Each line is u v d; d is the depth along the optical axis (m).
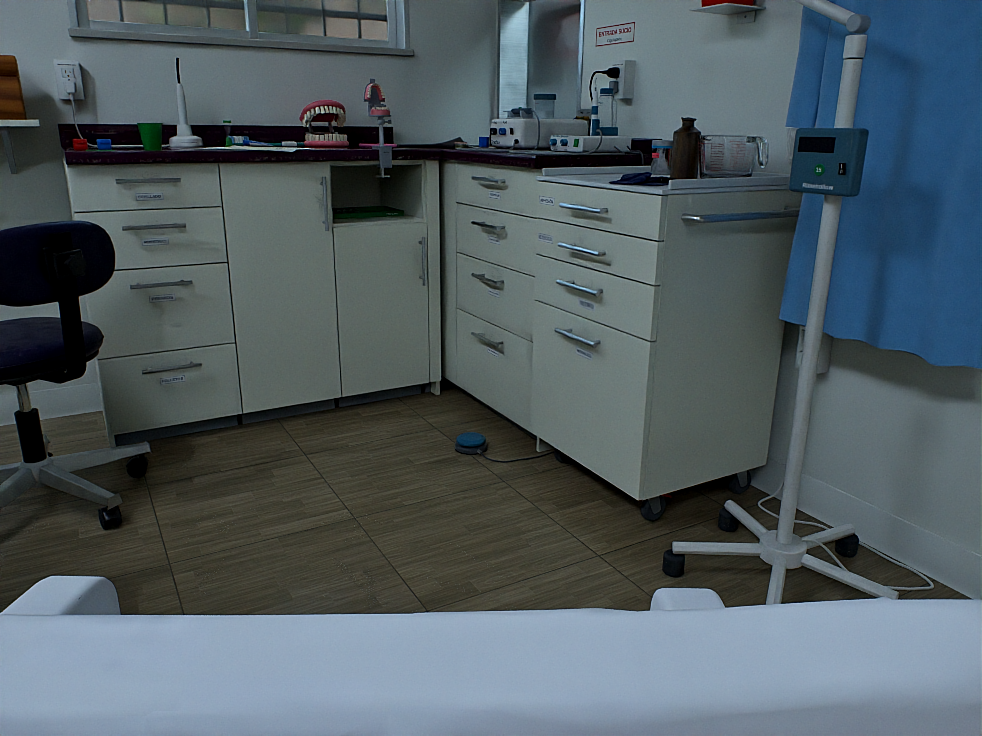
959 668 0.115
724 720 0.107
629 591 1.667
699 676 0.109
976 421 1.604
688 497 2.094
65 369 1.834
